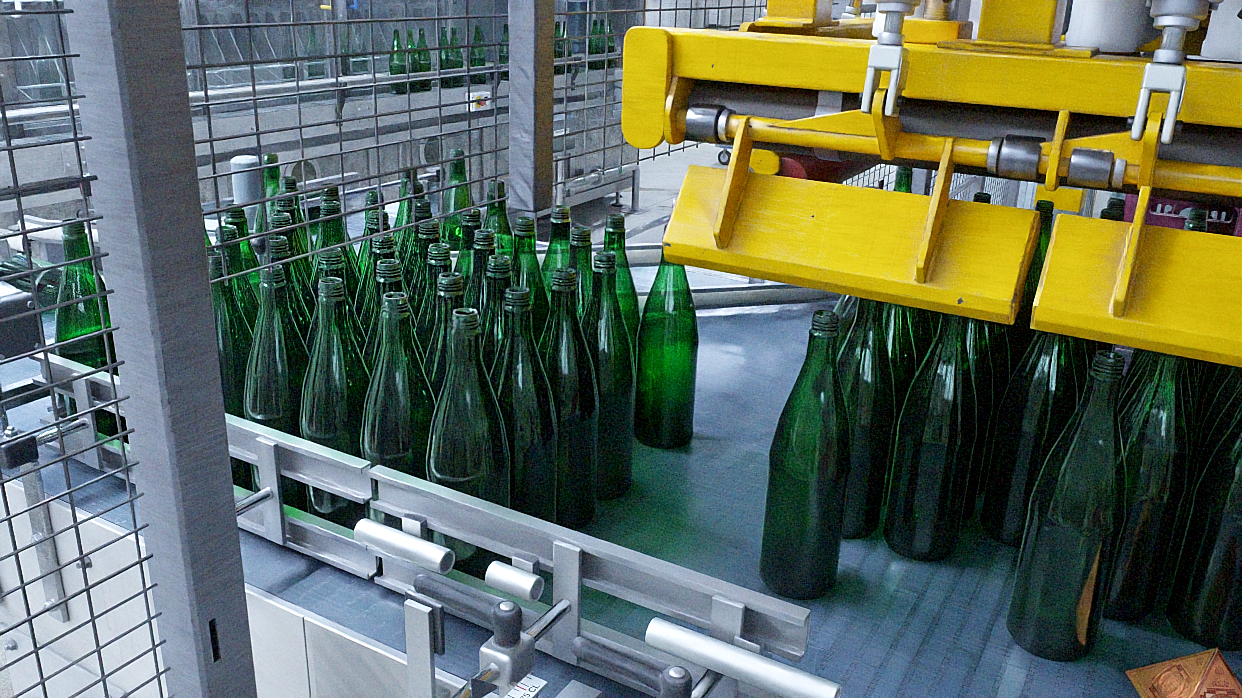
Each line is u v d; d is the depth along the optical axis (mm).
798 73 944
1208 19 1541
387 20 999
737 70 973
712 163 10070
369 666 1006
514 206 1224
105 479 1301
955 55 870
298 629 1049
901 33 850
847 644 1027
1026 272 890
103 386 1271
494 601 1002
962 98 877
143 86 754
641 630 1039
